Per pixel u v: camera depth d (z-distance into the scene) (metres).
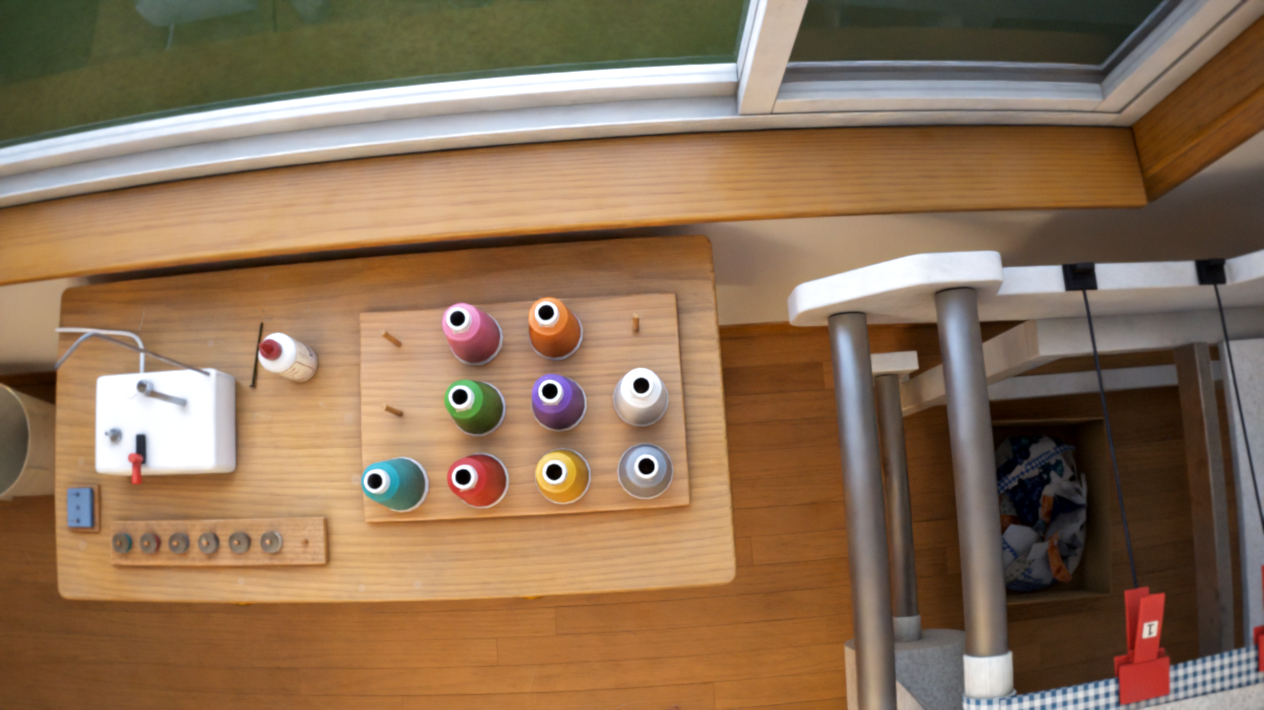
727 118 0.949
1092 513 1.718
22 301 1.204
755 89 0.890
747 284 1.449
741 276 1.396
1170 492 1.780
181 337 1.075
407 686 1.730
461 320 1.026
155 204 0.970
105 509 1.039
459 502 1.024
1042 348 1.050
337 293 1.083
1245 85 0.748
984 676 0.792
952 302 0.855
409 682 1.731
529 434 1.037
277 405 1.060
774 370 1.831
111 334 1.077
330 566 1.028
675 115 0.957
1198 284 0.905
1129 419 1.808
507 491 1.026
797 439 1.808
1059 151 0.973
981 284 0.850
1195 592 1.742
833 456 1.802
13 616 1.747
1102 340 1.051
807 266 1.358
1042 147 0.974
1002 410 1.814
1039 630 1.736
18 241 0.966
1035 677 1.720
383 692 1.728
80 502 1.020
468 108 0.948
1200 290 0.929
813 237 1.207
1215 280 0.897
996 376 1.227
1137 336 1.052
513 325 1.058
